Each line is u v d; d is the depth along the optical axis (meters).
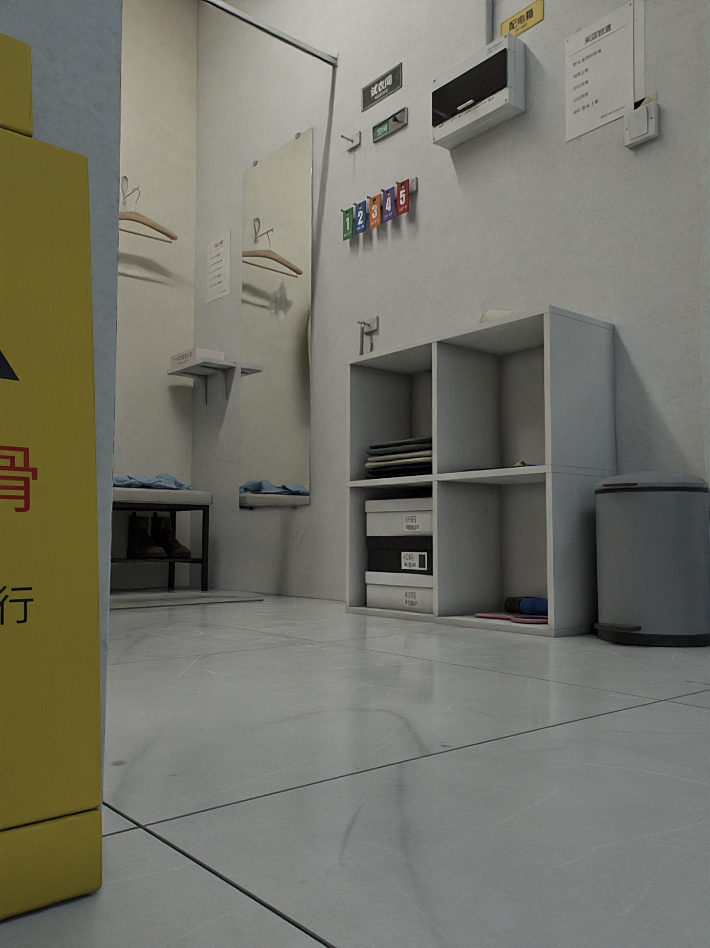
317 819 0.664
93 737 0.540
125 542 3.640
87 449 0.573
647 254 2.067
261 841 0.617
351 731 0.963
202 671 1.390
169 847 0.606
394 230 2.826
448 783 0.762
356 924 0.487
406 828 0.645
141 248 3.776
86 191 0.611
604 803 0.710
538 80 2.371
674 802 0.716
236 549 3.522
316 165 3.208
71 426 0.569
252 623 2.165
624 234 2.122
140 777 0.780
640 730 0.980
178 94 3.953
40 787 0.514
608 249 2.156
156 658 1.540
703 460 1.924
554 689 1.238
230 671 1.390
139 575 3.674
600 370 2.074
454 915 0.499
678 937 0.477
